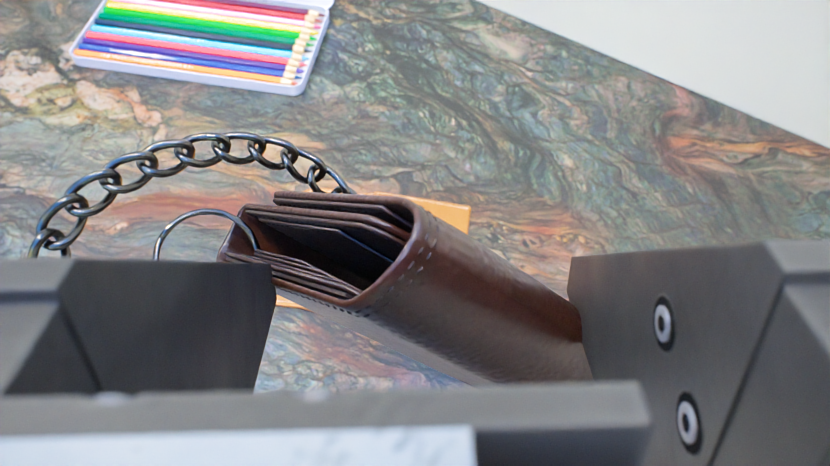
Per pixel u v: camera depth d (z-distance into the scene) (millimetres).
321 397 51
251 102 492
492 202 448
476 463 51
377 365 379
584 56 535
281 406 51
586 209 447
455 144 476
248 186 447
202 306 108
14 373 59
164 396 52
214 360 114
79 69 504
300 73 507
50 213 165
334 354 381
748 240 438
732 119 501
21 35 523
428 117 490
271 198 443
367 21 549
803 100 473
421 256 122
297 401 51
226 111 486
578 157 473
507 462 51
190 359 102
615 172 467
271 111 487
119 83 498
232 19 529
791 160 480
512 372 147
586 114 498
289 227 176
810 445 62
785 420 67
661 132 490
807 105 474
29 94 488
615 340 123
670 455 97
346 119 486
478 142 478
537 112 497
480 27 550
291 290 149
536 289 142
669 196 456
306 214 161
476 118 491
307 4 542
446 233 127
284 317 393
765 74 475
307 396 51
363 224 138
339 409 50
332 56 523
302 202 166
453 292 128
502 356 142
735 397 76
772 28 449
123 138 467
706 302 84
